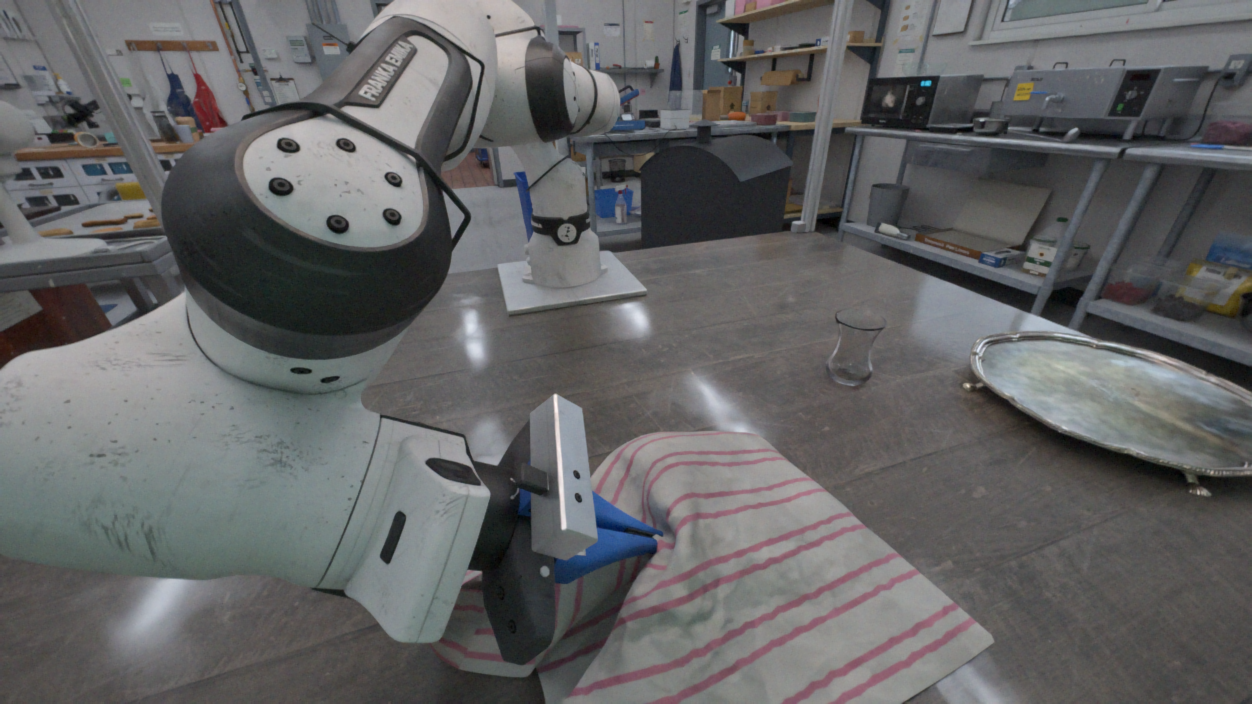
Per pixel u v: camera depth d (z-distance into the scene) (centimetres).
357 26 509.7
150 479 17.3
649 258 112.3
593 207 318.1
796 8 392.0
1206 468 44.7
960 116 278.3
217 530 18.4
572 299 88.0
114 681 32.6
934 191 325.7
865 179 378.6
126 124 75.6
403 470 21.9
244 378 22.0
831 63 110.1
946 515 43.6
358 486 21.1
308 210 16.5
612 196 355.3
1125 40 222.6
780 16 434.5
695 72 593.0
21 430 16.1
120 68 453.2
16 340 128.3
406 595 18.4
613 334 77.6
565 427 27.1
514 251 376.5
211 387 20.2
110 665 33.6
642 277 100.9
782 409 58.5
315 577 20.9
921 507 44.5
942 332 75.7
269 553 19.9
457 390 63.9
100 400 17.5
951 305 84.8
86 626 36.1
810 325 78.9
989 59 278.3
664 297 90.9
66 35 69.2
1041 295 225.8
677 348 72.9
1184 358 211.0
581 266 93.5
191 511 17.9
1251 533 41.2
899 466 49.3
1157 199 222.4
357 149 19.2
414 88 25.4
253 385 22.1
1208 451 47.5
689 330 78.2
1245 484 46.1
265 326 17.0
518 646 23.9
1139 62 219.5
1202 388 57.1
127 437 17.3
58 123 439.0
